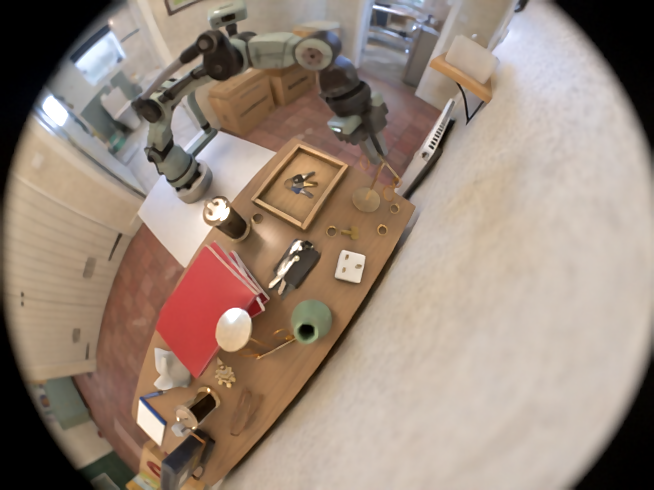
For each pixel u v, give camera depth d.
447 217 0.230
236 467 0.265
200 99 0.972
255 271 0.336
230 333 0.203
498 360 0.057
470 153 0.250
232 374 0.289
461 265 0.140
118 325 0.914
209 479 0.192
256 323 0.316
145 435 0.650
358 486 0.056
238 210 0.360
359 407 0.137
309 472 0.098
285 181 0.367
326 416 0.174
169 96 0.143
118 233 0.915
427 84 1.421
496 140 0.161
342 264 0.320
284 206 0.360
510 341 0.057
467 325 0.094
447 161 0.403
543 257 0.057
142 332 0.945
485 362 0.064
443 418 0.061
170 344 0.206
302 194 0.368
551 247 0.053
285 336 0.291
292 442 0.182
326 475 0.083
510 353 0.053
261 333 0.313
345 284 0.341
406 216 0.377
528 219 0.078
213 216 0.251
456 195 0.235
